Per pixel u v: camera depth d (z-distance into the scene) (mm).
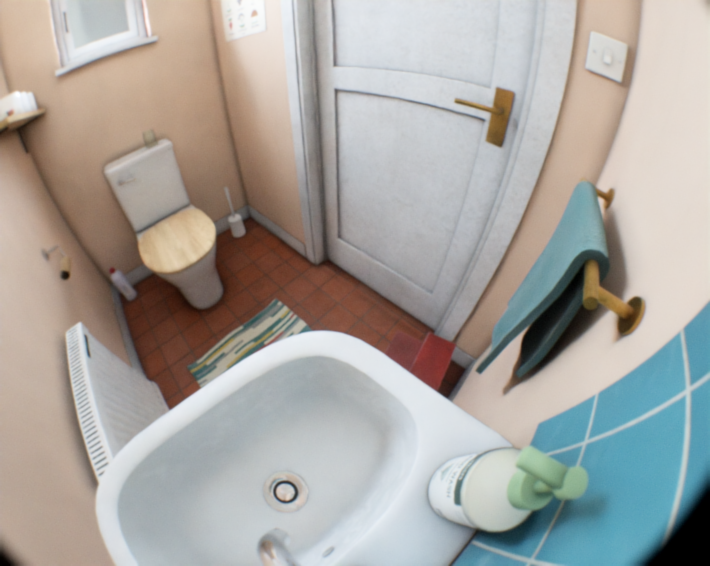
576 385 171
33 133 673
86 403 372
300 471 284
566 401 171
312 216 1347
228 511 225
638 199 182
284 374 308
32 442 174
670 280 90
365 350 300
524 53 417
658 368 66
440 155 769
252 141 1419
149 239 1109
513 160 530
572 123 376
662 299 94
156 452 199
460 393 787
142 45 898
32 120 612
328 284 1467
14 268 392
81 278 905
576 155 400
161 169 1183
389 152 912
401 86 721
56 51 578
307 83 933
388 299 1352
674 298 79
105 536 90
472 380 749
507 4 369
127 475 162
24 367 276
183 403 243
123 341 1032
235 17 944
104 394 448
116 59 839
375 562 115
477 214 757
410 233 1036
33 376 291
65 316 594
